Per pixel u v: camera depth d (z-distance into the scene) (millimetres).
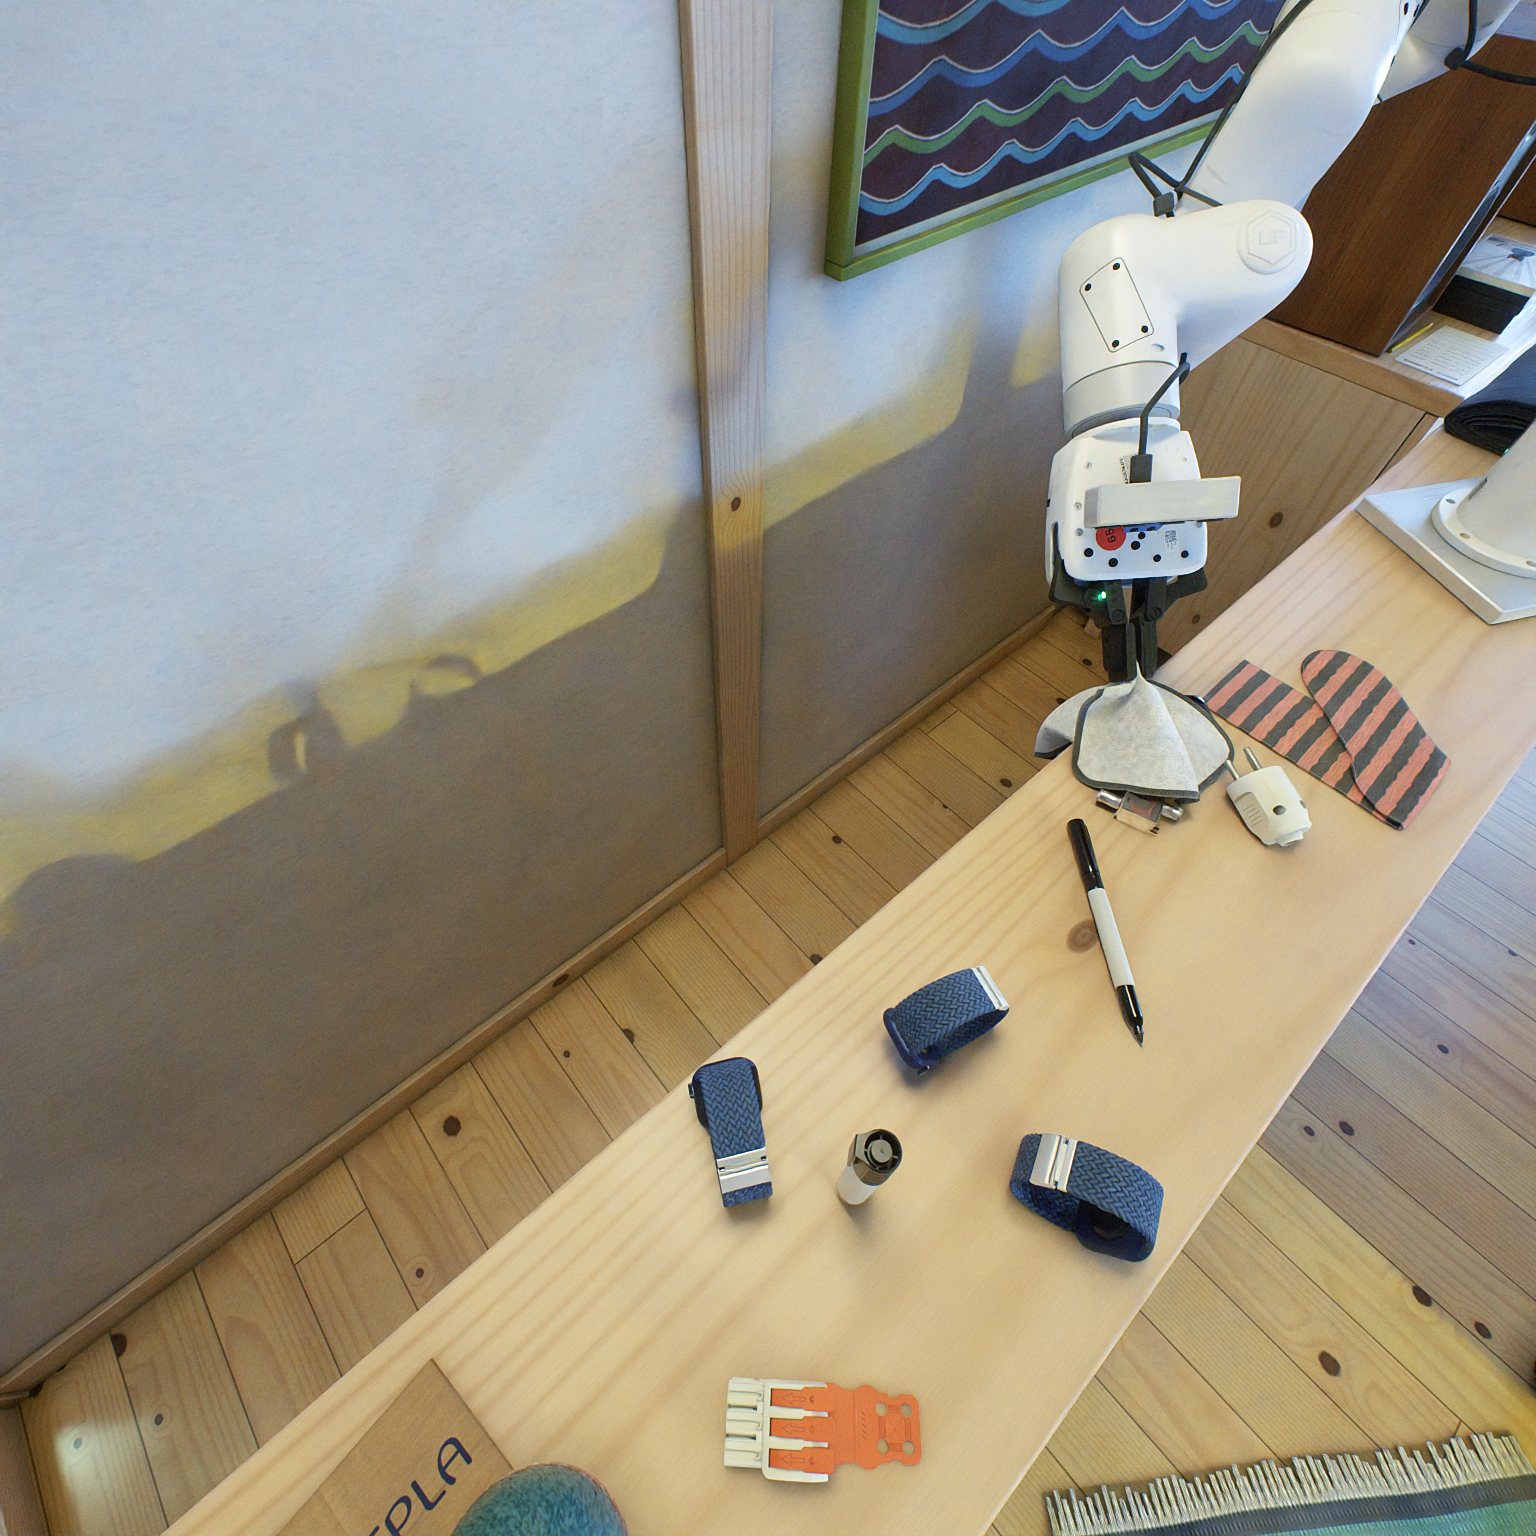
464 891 1063
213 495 556
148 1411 1087
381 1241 1208
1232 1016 477
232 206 466
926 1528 342
